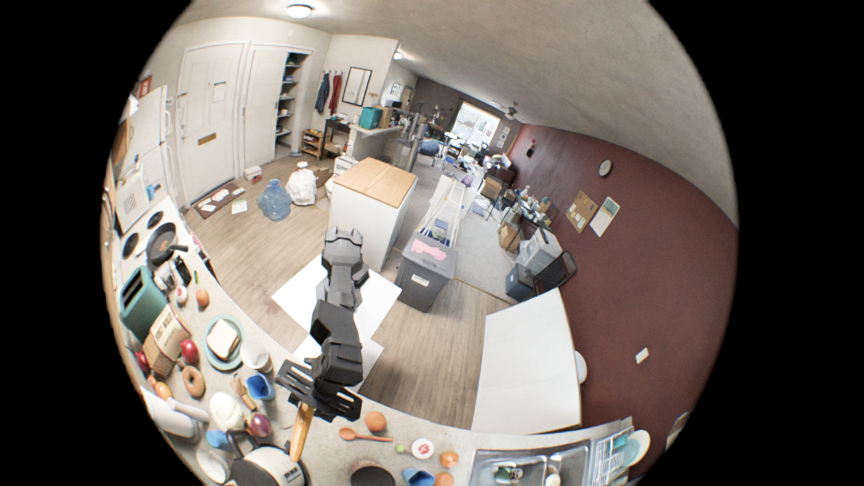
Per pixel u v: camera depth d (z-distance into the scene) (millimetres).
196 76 664
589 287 1636
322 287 793
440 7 941
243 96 1601
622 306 1083
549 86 1635
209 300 437
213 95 1107
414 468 337
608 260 1475
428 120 8301
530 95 2525
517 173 5796
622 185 1462
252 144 2285
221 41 662
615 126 1213
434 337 1711
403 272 1656
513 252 3358
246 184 2228
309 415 238
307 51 2165
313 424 357
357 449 345
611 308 1212
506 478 355
